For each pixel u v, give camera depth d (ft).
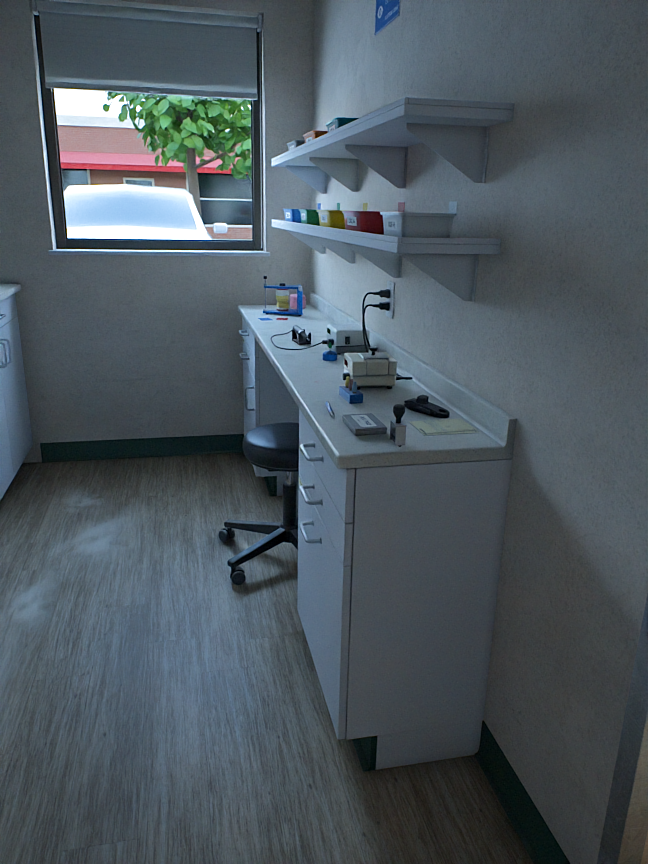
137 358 11.334
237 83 10.575
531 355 4.420
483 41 4.884
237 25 10.258
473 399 5.185
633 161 3.363
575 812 4.154
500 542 4.930
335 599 5.025
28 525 9.250
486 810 5.003
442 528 4.791
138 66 10.227
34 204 10.318
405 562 4.813
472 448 4.655
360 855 4.633
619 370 3.543
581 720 4.042
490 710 5.281
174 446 11.918
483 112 4.458
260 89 10.570
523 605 4.680
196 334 11.416
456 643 5.127
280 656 6.666
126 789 5.114
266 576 8.104
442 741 5.397
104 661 6.537
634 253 3.386
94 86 10.163
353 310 8.816
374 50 7.428
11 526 9.211
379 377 6.064
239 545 8.831
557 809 4.361
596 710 3.887
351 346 7.521
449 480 4.684
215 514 9.704
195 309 11.288
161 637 6.918
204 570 8.207
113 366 11.293
